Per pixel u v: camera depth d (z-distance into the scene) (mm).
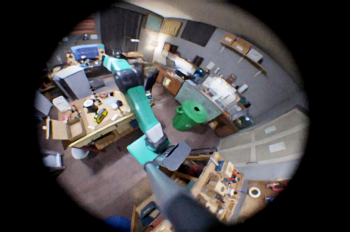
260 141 877
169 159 337
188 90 1917
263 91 1105
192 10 681
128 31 1310
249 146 1011
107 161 952
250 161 768
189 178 732
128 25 1160
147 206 608
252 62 961
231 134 1809
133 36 1520
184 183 1007
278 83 813
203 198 447
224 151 1484
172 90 2419
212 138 2078
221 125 1976
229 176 539
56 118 829
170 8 790
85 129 495
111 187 733
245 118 1383
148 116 325
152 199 724
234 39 861
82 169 691
